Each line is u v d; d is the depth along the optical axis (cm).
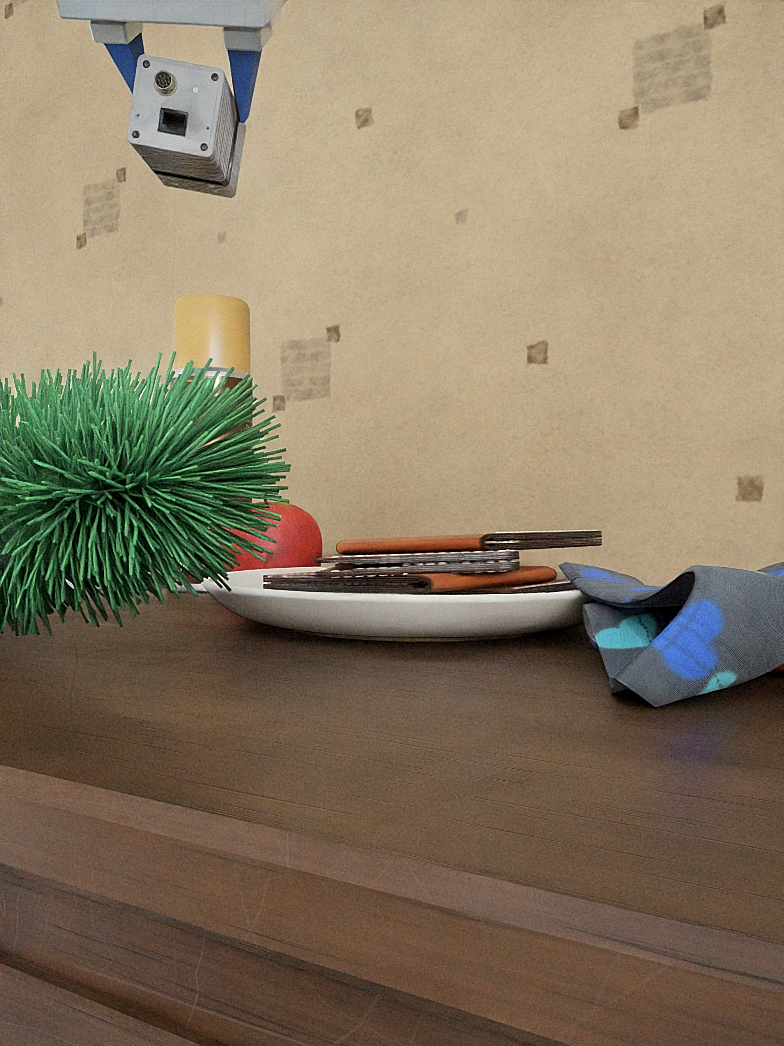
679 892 12.7
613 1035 11.9
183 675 29.7
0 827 18.4
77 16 50.6
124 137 84.6
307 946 14.4
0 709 24.4
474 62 66.0
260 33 50.9
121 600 26.4
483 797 17.0
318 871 14.4
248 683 28.4
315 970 14.7
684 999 11.4
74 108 88.2
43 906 20.8
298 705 25.1
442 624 35.2
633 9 60.0
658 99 59.2
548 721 23.4
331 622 35.9
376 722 23.1
